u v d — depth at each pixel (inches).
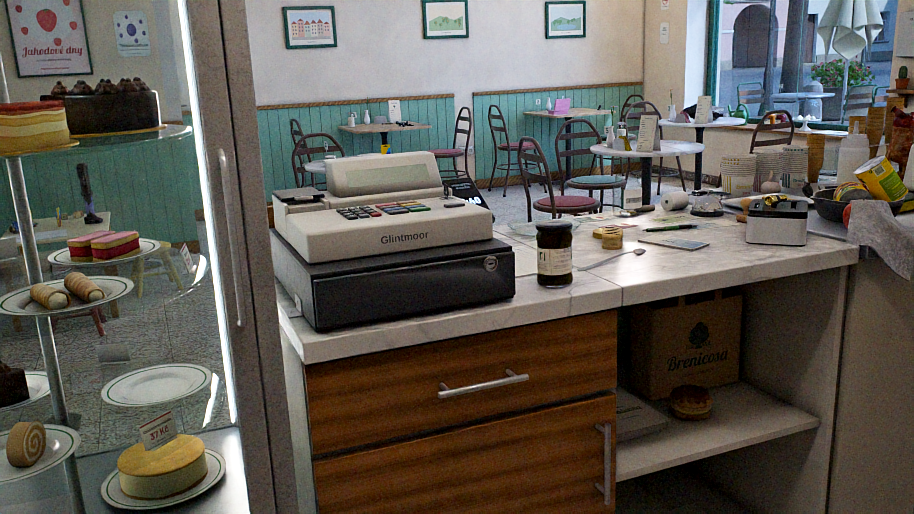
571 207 174.35
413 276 50.97
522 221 248.01
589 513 60.93
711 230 72.67
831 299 67.86
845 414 70.59
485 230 55.29
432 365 52.73
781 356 74.32
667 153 173.67
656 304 78.53
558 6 306.14
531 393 56.32
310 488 53.69
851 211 67.73
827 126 256.80
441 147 300.64
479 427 55.28
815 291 69.39
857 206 67.70
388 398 52.03
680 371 76.27
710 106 232.76
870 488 74.30
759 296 75.95
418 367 52.36
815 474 72.34
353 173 60.56
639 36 323.37
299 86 275.82
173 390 61.26
